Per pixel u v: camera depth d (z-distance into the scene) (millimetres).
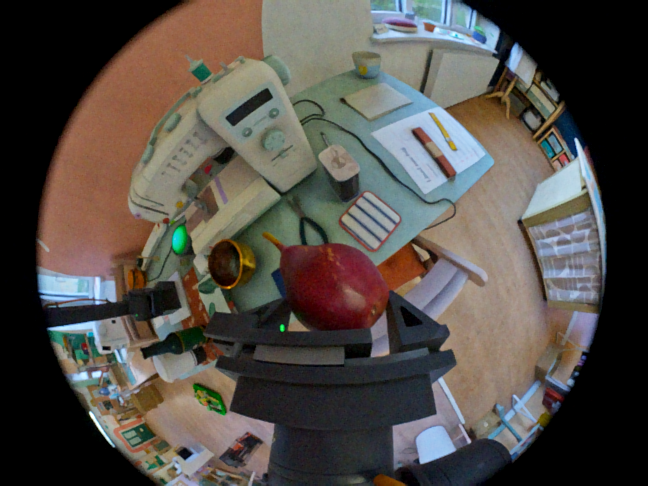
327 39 304
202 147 191
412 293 409
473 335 847
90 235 263
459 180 321
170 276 474
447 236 971
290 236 390
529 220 655
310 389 53
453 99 814
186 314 424
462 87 667
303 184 397
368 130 380
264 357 65
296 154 292
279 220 400
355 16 200
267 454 1017
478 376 768
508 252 833
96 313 124
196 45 134
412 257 506
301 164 327
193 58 171
